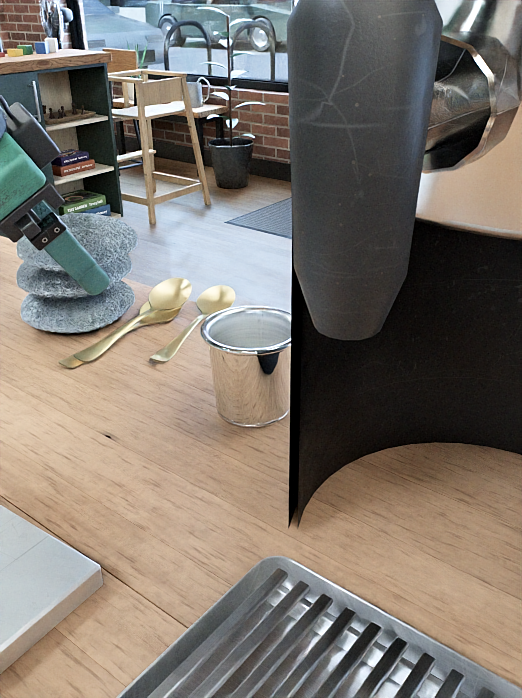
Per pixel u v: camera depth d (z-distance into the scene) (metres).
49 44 3.239
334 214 0.136
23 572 0.324
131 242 0.573
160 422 0.461
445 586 0.334
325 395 0.373
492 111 0.154
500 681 0.267
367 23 0.117
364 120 0.125
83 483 0.406
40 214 0.592
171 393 0.494
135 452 0.432
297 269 0.151
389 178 0.132
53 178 3.257
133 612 0.322
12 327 0.592
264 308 0.471
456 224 0.187
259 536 0.365
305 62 0.126
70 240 0.489
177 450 0.433
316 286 0.147
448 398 0.422
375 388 0.405
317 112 0.128
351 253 0.139
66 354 0.548
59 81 3.452
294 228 0.148
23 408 0.478
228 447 0.436
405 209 0.138
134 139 5.370
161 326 0.591
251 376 0.430
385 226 0.137
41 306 0.574
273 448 0.434
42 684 0.289
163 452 0.432
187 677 0.271
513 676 0.290
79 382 0.509
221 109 4.641
